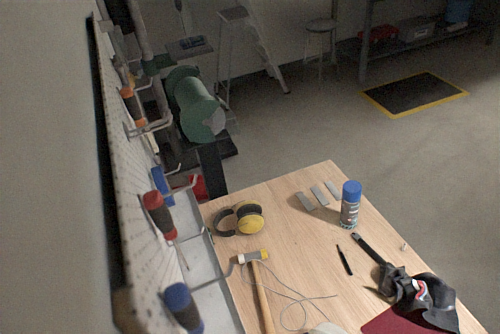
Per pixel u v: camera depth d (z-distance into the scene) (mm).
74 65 511
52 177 262
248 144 3223
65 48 486
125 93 805
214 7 3469
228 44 3746
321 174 1520
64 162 304
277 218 1364
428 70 3879
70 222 268
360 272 1159
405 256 1186
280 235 1303
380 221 1304
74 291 231
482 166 2719
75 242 264
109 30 1078
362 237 1260
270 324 1042
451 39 4382
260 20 3715
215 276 893
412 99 3472
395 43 3901
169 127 2908
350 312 1065
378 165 2845
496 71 3720
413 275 1110
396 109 3374
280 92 3852
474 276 2069
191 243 978
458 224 2348
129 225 381
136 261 352
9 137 212
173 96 1958
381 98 3541
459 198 2510
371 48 3794
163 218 559
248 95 3874
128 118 874
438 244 2251
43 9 430
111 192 465
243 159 3073
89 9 1105
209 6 3446
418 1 4287
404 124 3208
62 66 428
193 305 429
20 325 157
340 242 1254
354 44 4030
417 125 3178
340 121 3342
